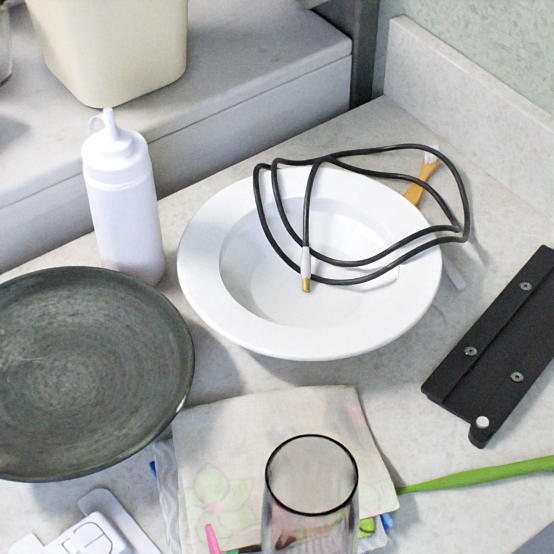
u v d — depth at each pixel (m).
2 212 0.937
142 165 0.822
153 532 0.755
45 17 0.956
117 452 0.762
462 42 1.006
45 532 0.755
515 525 0.759
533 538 0.746
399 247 0.899
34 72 1.048
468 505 0.771
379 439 0.812
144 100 1.015
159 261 0.911
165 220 0.988
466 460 0.798
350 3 1.074
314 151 1.060
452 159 1.051
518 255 0.954
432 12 1.024
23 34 1.096
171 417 0.767
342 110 1.155
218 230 0.915
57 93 1.023
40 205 0.961
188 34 1.096
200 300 0.852
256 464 0.781
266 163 0.992
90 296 0.873
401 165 1.044
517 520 0.762
